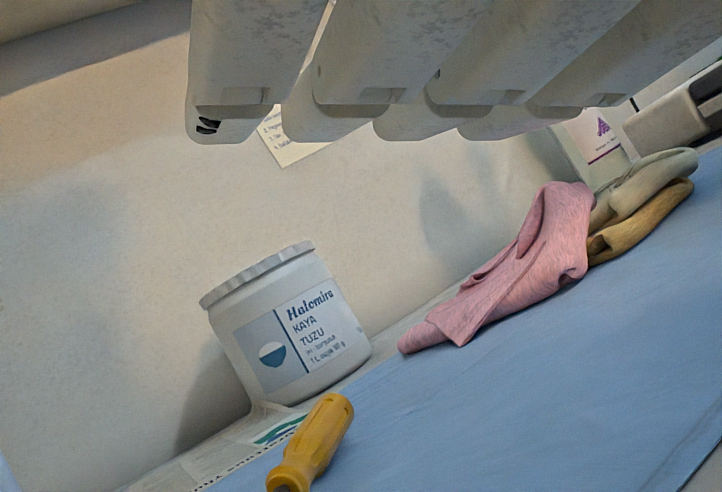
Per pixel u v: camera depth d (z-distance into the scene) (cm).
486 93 9.3
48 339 58.7
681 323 17.5
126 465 56.3
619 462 12.2
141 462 56.8
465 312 36.2
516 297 33.4
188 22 76.9
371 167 76.2
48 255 61.7
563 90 9.3
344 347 49.8
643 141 61.0
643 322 19.8
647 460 11.6
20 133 65.6
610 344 19.8
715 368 13.6
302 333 49.2
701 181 37.4
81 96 69.2
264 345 49.6
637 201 33.1
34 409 55.9
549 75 8.4
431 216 76.0
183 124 71.4
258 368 50.0
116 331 60.8
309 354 48.8
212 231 67.5
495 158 82.5
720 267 20.0
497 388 22.8
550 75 8.4
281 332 49.3
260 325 49.8
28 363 57.3
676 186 35.1
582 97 9.1
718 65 54.1
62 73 69.6
